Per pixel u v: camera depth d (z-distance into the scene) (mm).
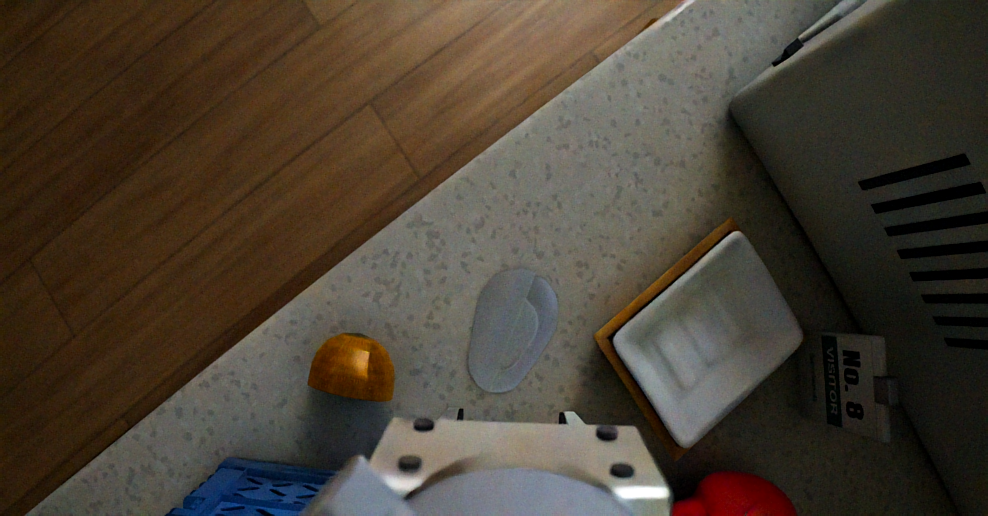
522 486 129
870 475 487
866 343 399
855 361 412
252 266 1328
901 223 374
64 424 1273
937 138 313
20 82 1297
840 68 350
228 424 445
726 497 418
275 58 1352
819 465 484
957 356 389
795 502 480
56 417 1272
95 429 1279
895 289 414
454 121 1381
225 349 1314
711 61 490
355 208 1353
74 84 1308
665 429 436
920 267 379
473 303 465
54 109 1302
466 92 1386
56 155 1298
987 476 422
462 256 465
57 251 1289
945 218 337
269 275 1330
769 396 482
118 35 1322
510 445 180
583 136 478
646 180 481
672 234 481
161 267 1310
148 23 1330
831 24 425
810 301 489
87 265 1294
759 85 433
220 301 1318
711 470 475
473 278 465
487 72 1393
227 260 1323
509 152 472
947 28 271
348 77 1365
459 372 461
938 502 493
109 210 1304
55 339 1280
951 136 303
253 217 1333
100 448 1278
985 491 433
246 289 1324
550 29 1410
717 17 493
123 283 1300
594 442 183
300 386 451
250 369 448
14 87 1295
